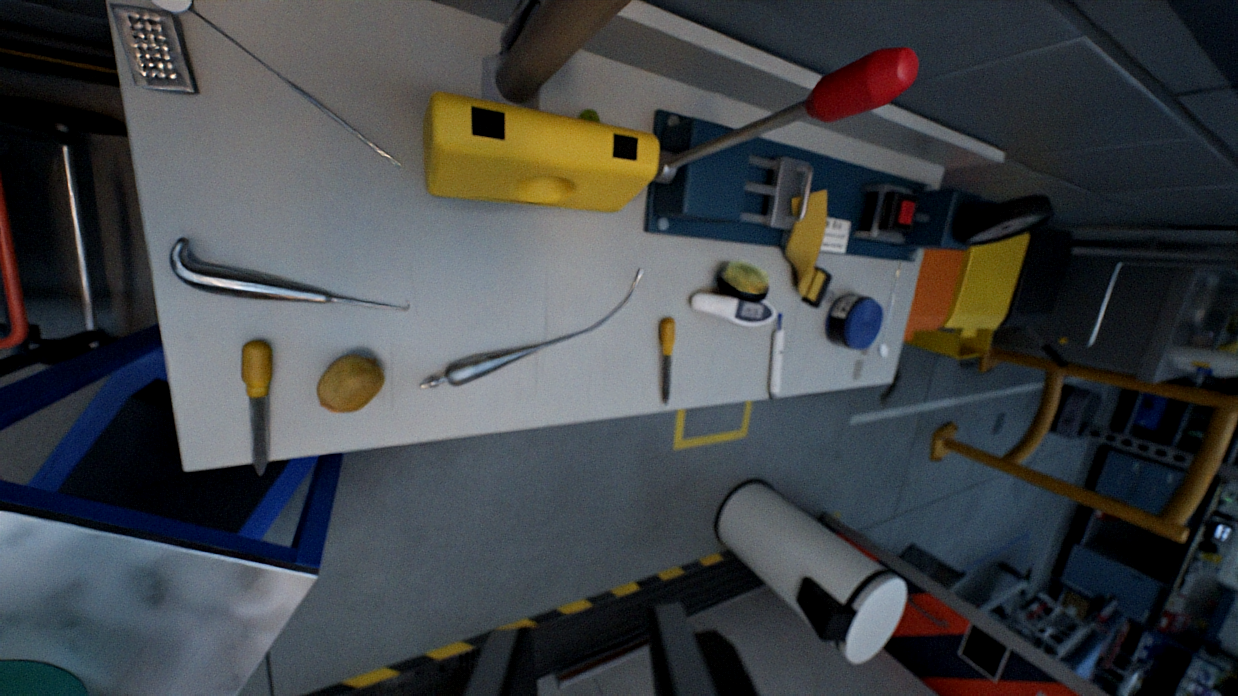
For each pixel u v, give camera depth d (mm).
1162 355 1710
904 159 741
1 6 523
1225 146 628
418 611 1421
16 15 545
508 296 475
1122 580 4777
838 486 2475
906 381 2551
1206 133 587
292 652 1263
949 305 1207
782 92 511
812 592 1553
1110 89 479
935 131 619
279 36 339
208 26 320
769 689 1784
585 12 249
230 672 507
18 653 415
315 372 406
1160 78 447
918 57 448
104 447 728
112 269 902
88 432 787
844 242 700
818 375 774
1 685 398
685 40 408
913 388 2610
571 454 1557
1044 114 565
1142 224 1380
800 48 451
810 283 692
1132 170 788
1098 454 4944
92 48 602
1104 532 5273
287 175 362
